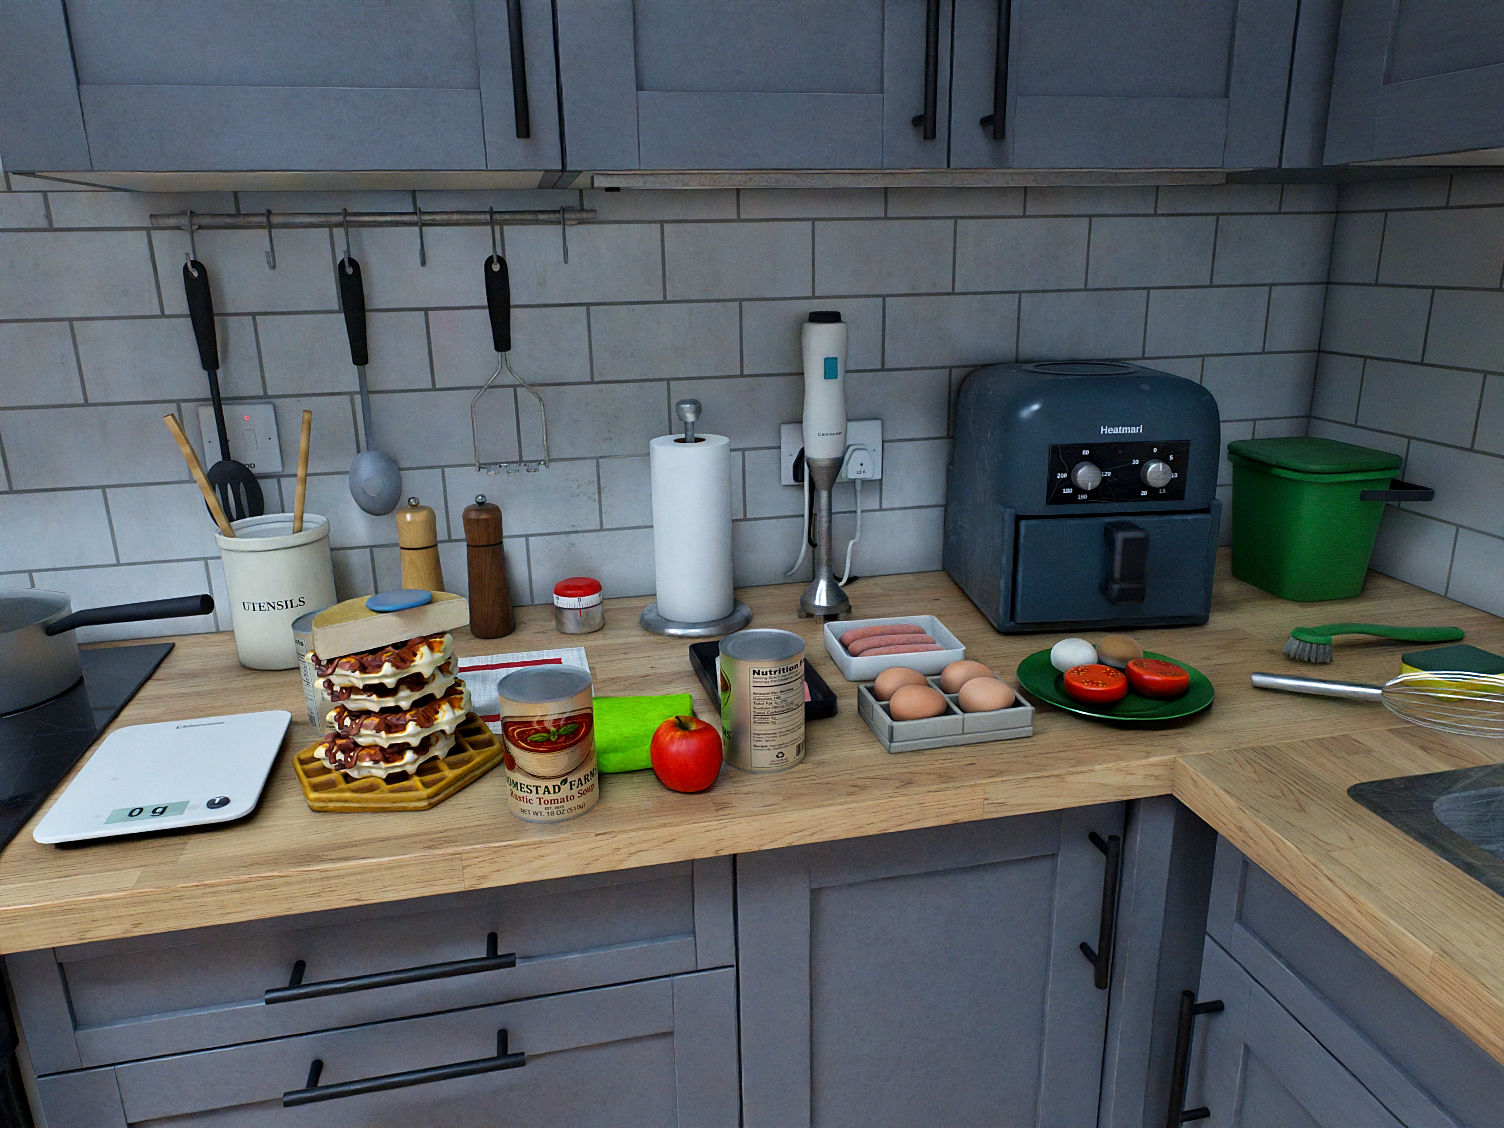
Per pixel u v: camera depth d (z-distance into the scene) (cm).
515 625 137.9
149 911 82.4
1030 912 107.4
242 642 124.2
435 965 89.3
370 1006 93.3
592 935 97.1
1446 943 72.9
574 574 145.4
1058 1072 113.2
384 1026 94.1
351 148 96.6
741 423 144.7
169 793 92.7
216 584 135.5
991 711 102.6
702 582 132.6
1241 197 151.5
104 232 122.1
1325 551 138.6
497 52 97.0
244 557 120.3
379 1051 94.7
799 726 98.8
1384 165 115.1
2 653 110.6
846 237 140.8
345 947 92.0
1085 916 108.1
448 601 97.5
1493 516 133.9
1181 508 127.3
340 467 134.9
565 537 143.7
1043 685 113.4
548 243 132.9
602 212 133.2
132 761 98.7
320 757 95.2
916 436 150.7
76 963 87.2
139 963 88.4
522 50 93.7
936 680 110.9
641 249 135.5
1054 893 106.8
